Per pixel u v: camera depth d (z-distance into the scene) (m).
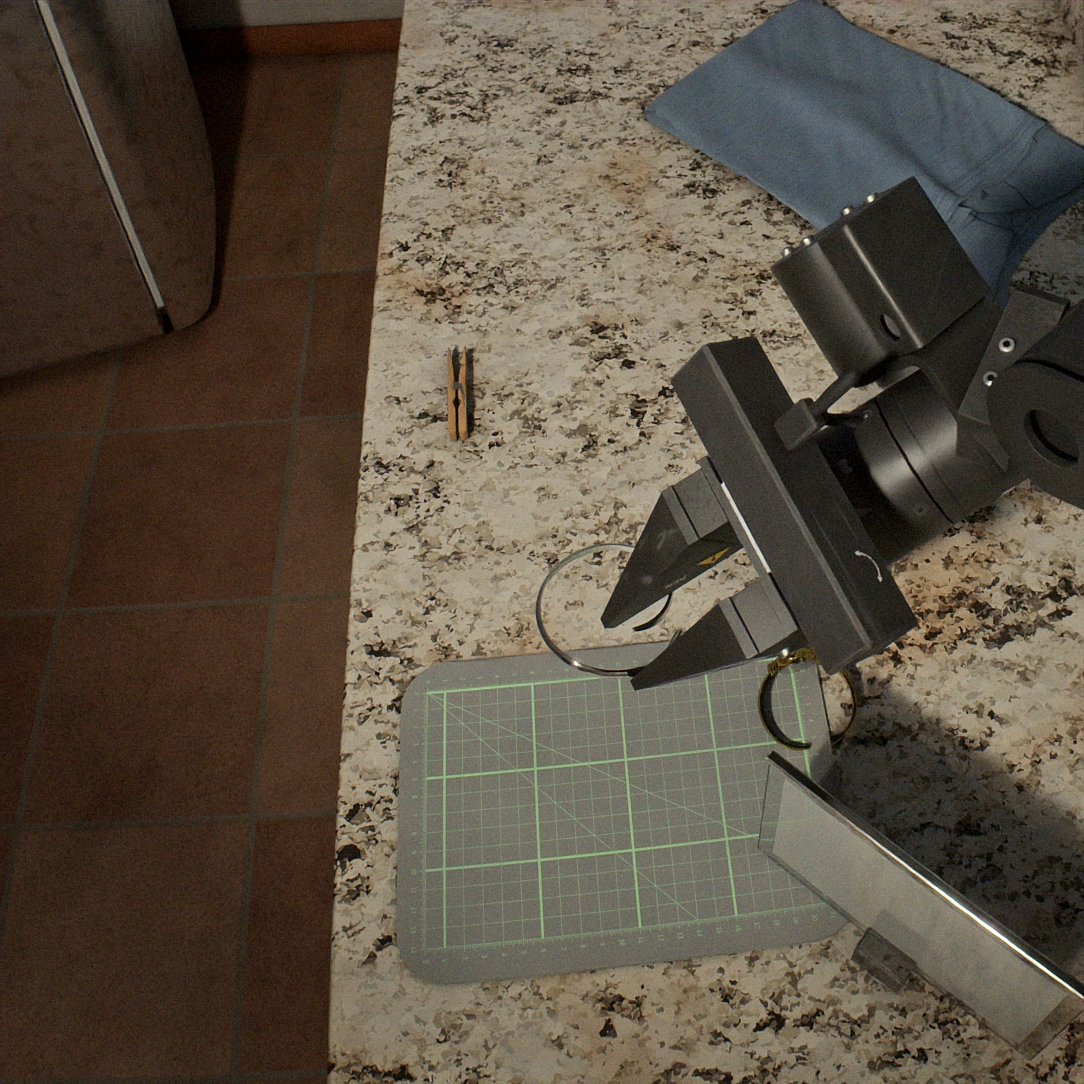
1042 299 0.498
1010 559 0.800
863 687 0.732
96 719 1.545
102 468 1.818
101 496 1.784
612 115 1.083
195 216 1.972
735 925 0.629
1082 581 0.791
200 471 1.829
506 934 0.617
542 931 0.620
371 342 0.895
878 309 0.494
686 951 0.618
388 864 0.641
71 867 1.407
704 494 0.519
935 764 0.701
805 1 1.191
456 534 0.788
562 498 0.813
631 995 0.603
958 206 1.005
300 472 1.842
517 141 1.053
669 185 1.026
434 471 0.820
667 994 0.605
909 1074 0.583
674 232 0.989
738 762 0.692
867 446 0.511
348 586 1.717
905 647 0.752
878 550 0.509
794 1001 0.606
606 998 0.601
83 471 1.811
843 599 0.435
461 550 0.780
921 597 0.777
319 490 1.823
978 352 0.496
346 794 0.666
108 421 1.878
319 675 1.620
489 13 1.176
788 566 0.451
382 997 0.592
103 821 1.453
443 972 0.601
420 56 1.125
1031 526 0.818
